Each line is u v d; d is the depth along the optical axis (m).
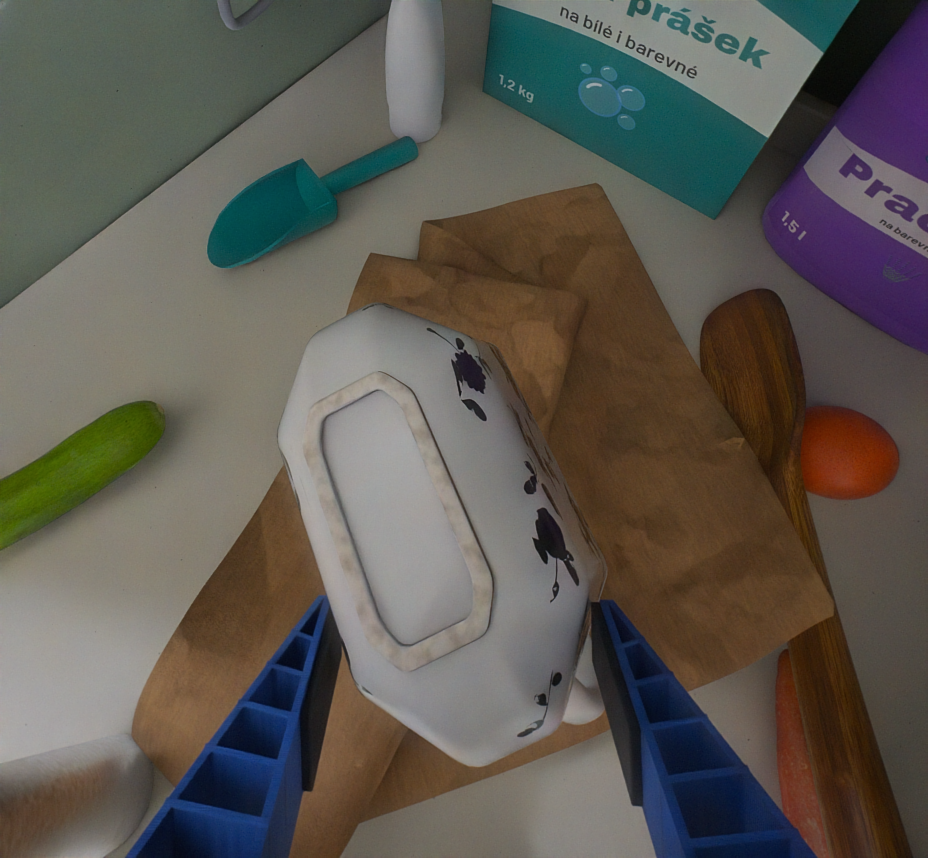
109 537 0.338
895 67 0.308
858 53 0.509
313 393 0.144
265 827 0.101
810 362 0.386
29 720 0.296
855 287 0.386
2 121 0.352
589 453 0.350
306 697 0.125
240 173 0.474
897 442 0.360
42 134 0.376
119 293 0.420
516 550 0.125
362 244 0.438
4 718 0.297
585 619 0.140
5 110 0.350
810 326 0.400
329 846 0.238
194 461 0.359
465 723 0.119
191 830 0.104
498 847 0.271
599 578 0.158
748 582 0.299
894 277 0.363
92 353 0.396
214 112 0.478
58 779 0.218
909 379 0.380
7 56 0.335
